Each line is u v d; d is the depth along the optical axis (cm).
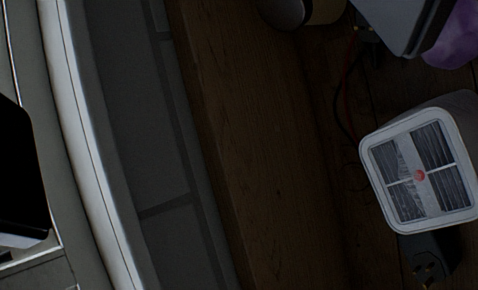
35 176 6.6
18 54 48.0
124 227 38.4
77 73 37.1
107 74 43.2
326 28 52.3
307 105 57.6
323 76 55.2
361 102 51.1
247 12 51.7
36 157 6.9
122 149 43.7
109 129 38.4
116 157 38.6
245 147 49.3
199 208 49.8
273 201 51.5
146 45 46.8
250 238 48.4
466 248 42.6
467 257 42.7
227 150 47.4
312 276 55.2
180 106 49.3
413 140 34.8
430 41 6.0
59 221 50.1
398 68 45.0
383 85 47.5
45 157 49.8
